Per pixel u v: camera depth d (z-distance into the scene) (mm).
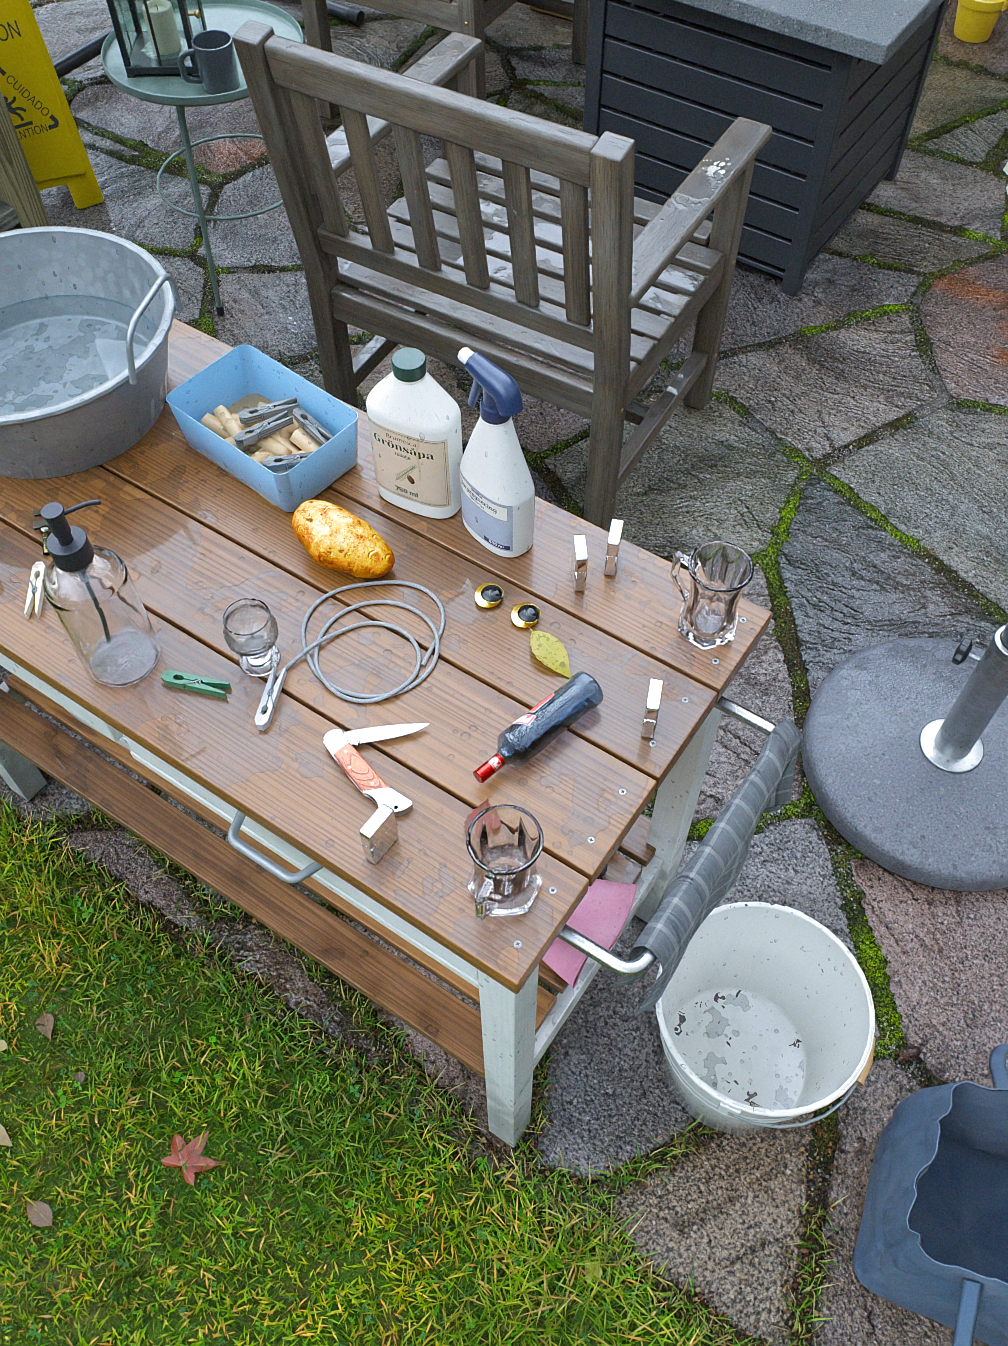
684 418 2532
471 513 1267
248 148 3136
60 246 1434
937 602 2236
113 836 1954
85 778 1718
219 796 1136
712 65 2481
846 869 1916
